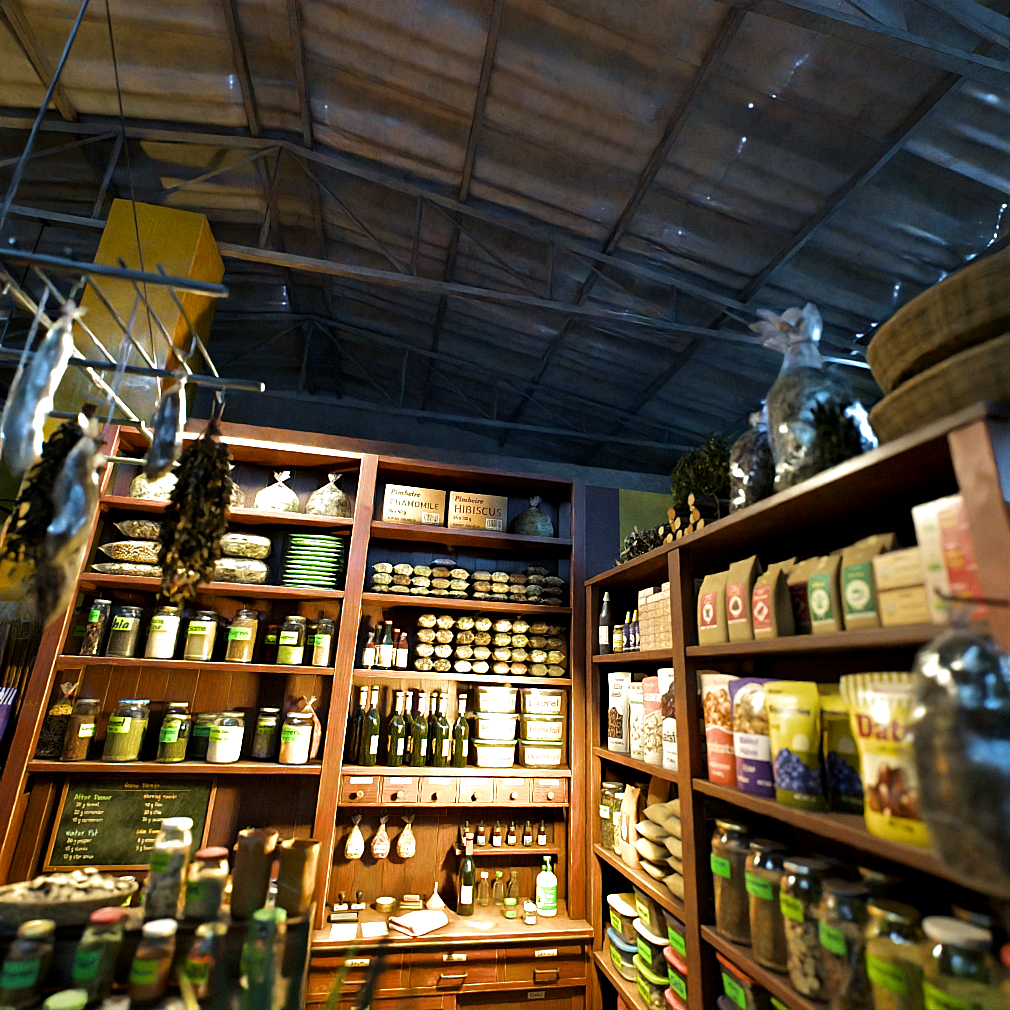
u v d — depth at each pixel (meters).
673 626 2.012
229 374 7.280
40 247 4.861
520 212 4.346
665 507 3.503
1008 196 3.664
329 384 7.668
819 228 3.829
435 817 2.722
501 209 4.400
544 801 2.611
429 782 2.531
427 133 3.984
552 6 3.229
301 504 3.018
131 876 2.380
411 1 3.221
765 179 3.719
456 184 4.238
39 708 2.277
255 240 5.223
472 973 2.267
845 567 1.319
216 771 2.348
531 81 3.432
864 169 3.432
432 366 6.514
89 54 3.569
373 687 2.603
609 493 3.448
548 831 2.811
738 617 1.674
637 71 3.396
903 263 4.065
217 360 6.865
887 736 1.177
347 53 3.526
